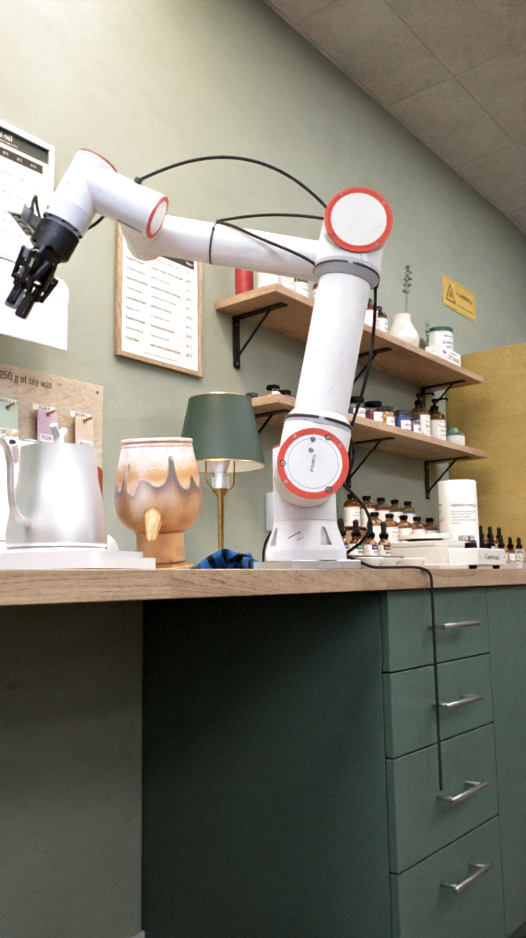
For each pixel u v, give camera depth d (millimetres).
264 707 1606
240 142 2358
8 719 1564
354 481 2663
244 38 2429
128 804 1776
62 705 1666
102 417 1810
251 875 1584
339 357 1293
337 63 2844
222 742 1668
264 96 2481
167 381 2012
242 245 1472
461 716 1634
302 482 1246
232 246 1473
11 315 1501
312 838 1501
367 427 2360
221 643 1698
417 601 1537
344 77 2895
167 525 1174
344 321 1301
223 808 1648
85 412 1773
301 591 1211
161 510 1161
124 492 1175
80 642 1719
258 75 2467
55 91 1822
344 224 1310
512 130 3298
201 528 2054
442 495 2431
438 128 3275
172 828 1735
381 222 1312
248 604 1661
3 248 1655
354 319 1309
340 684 1496
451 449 2797
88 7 1931
